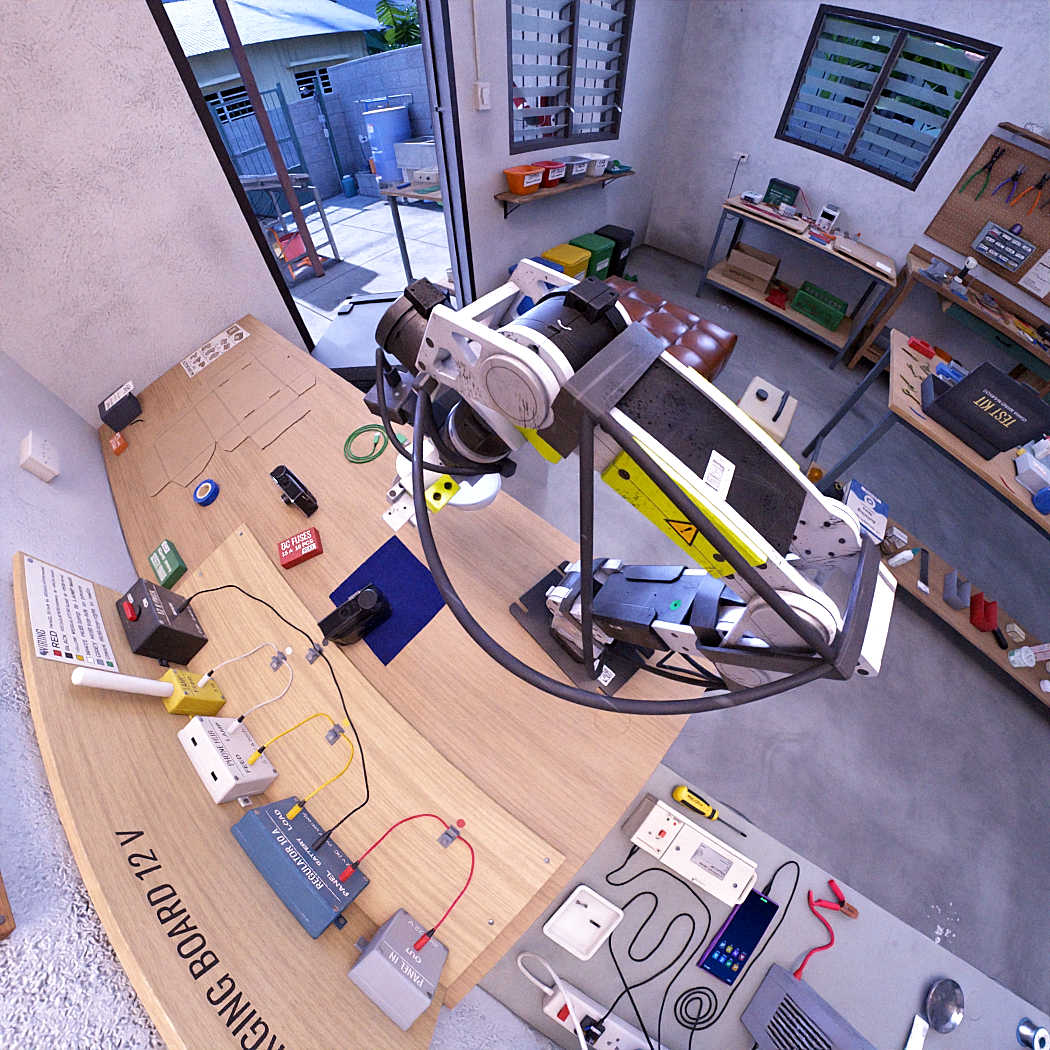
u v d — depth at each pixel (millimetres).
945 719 1100
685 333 1633
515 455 1800
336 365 1239
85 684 274
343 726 482
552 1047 312
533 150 1563
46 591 312
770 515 160
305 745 464
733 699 136
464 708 513
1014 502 711
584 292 157
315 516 670
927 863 830
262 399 839
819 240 1756
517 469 1760
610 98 1696
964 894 740
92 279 639
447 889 375
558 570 619
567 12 1096
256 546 625
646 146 2180
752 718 1205
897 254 1790
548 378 156
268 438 770
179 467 738
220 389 875
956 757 1013
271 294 1135
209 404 846
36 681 229
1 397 457
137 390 914
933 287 1476
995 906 688
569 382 147
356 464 729
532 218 1927
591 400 147
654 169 2461
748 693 137
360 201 4223
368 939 311
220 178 749
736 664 213
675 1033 317
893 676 1226
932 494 1712
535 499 1680
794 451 1840
